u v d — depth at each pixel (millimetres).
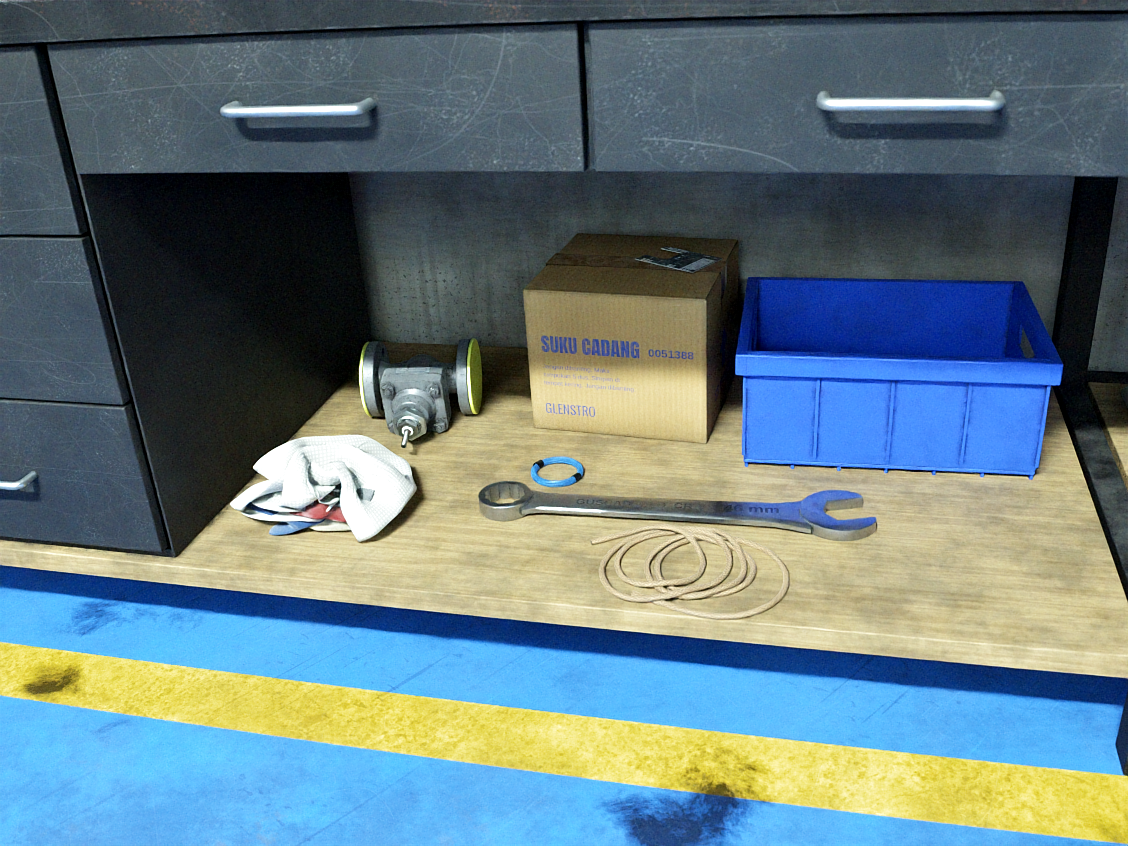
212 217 1409
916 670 1343
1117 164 900
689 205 1757
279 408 1612
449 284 1919
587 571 1297
